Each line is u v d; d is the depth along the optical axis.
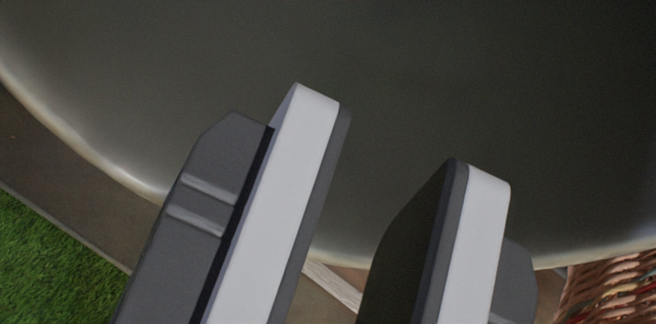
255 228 0.100
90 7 0.227
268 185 0.103
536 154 0.233
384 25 0.267
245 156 0.109
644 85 0.230
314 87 0.252
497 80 0.251
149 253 0.099
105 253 1.997
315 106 0.111
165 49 0.239
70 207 1.925
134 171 0.223
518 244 0.117
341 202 0.234
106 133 0.222
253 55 0.251
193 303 0.098
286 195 0.103
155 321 0.095
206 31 0.248
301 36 0.260
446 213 0.110
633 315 0.477
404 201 0.234
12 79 0.209
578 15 0.256
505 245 0.116
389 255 0.124
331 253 0.228
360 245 0.228
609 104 0.232
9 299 2.160
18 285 2.135
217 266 0.101
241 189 0.106
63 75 0.218
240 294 0.095
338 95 0.252
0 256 2.079
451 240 0.108
